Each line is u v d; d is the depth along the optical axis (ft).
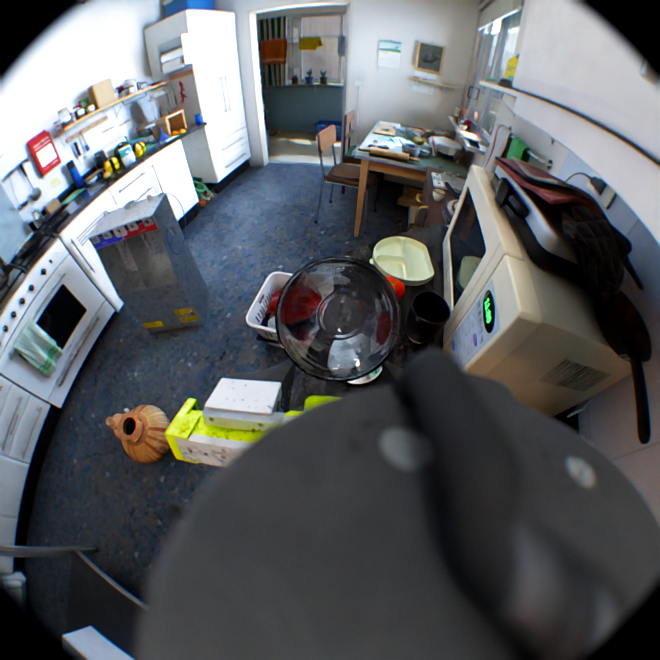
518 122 2.510
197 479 3.711
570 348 0.875
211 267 6.363
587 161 0.459
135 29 2.583
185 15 2.760
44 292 3.162
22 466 2.470
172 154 5.495
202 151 7.056
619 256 0.714
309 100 11.219
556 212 0.946
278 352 5.091
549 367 1.032
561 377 1.063
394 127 6.500
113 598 1.667
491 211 1.227
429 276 2.166
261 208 7.866
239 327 5.382
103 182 3.976
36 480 2.854
